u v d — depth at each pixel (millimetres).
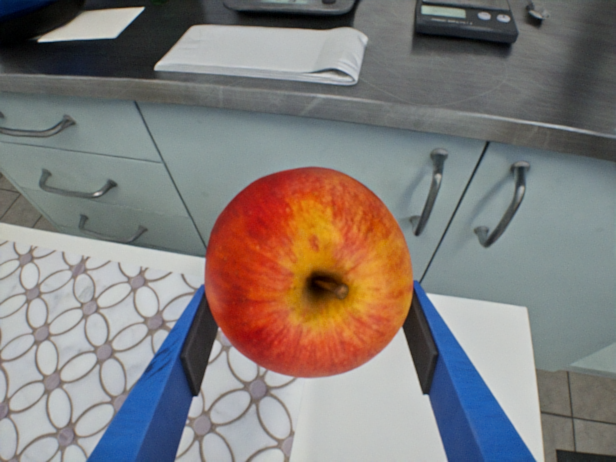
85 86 397
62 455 245
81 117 505
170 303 315
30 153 621
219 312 99
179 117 460
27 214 1476
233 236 96
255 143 466
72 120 510
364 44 375
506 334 286
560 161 370
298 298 95
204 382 274
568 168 374
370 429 252
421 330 102
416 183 454
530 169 390
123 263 342
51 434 253
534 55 367
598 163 358
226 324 98
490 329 289
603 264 486
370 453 242
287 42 383
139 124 489
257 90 349
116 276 334
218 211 624
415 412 256
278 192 97
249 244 92
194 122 461
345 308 94
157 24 452
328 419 257
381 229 96
